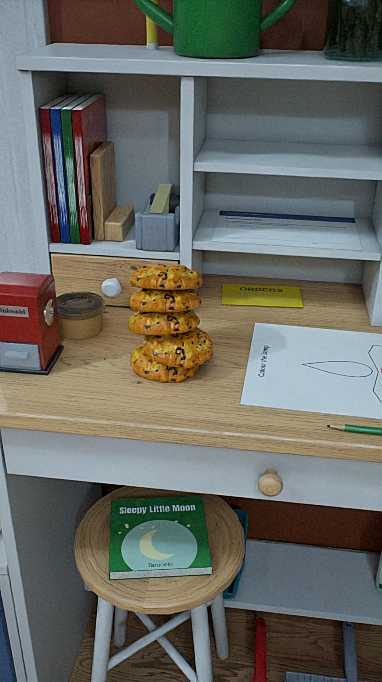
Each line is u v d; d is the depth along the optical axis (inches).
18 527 36.94
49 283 33.68
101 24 40.21
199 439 30.48
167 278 31.92
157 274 32.18
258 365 35.15
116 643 53.11
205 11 32.91
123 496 44.46
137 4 35.01
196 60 33.51
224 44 33.60
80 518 50.23
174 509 42.48
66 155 37.07
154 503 42.92
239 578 50.09
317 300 42.20
